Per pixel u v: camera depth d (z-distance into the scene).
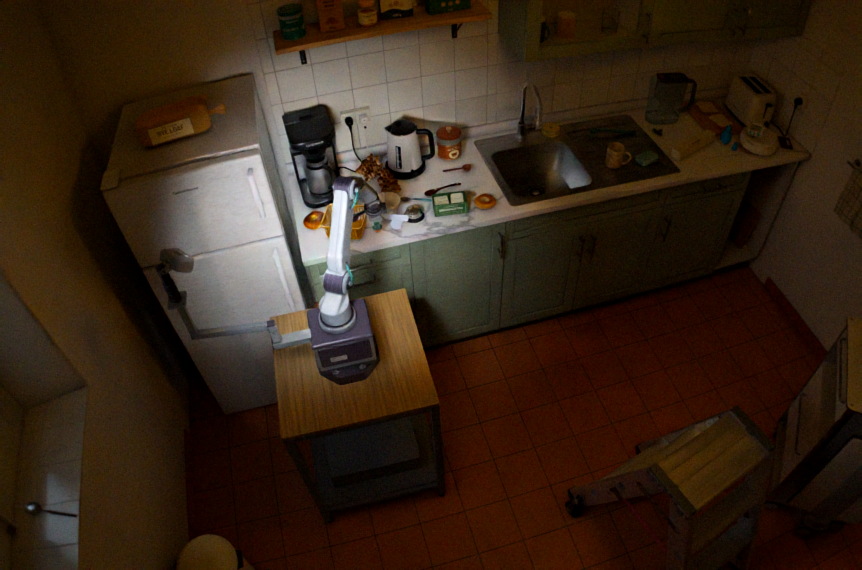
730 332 3.088
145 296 2.654
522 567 2.341
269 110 2.466
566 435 2.745
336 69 2.411
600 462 2.640
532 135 2.813
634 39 2.316
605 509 2.487
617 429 2.748
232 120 2.044
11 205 1.527
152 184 1.848
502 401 2.889
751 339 3.047
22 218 1.588
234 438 2.808
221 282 2.235
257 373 2.683
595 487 2.242
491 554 2.387
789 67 2.652
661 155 2.675
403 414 1.984
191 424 2.866
